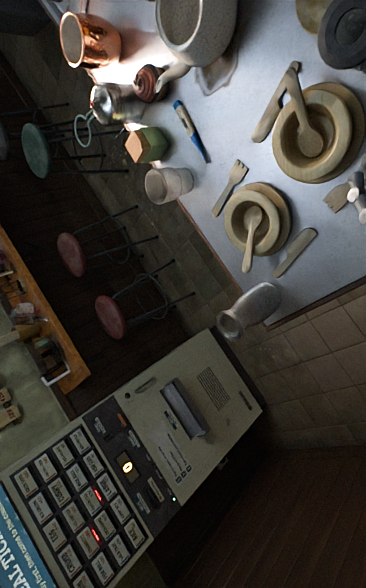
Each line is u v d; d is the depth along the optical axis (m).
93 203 2.539
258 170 0.548
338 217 0.487
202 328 2.296
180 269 2.216
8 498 1.246
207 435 1.775
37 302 1.710
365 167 0.364
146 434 1.614
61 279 2.148
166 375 1.809
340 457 1.745
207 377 1.937
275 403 2.072
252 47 0.479
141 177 2.132
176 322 2.444
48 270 2.130
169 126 0.644
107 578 1.287
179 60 0.518
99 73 0.725
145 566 1.694
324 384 1.745
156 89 0.533
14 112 2.132
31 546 1.220
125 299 2.325
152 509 1.482
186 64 0.518
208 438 1.770
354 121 0.415
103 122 0.651
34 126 1.698
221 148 0.581
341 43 0.319
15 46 2.579
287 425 2.069
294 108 0.433
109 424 1.548
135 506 1.453
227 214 0.584
